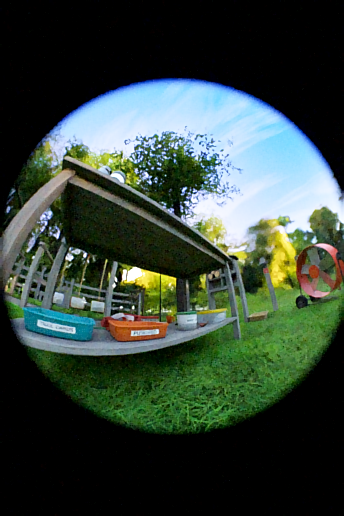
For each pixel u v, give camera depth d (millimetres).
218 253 853
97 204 397
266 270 1735
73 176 241
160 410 116
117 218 490
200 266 1076
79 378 167
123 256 834
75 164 218
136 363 372
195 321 474
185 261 959
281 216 20261
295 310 812
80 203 369
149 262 951
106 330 341
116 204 357
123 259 824
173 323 754
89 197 356
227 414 77
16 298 816
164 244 718
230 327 1145
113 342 217
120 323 350
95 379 194
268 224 17541
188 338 333
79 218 443
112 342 216
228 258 943
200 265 1053
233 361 359
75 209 389
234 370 282
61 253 483
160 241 686
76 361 245
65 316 223
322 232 16926
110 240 641
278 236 16518
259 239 17320
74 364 224
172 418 92
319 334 188
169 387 226
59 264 458
